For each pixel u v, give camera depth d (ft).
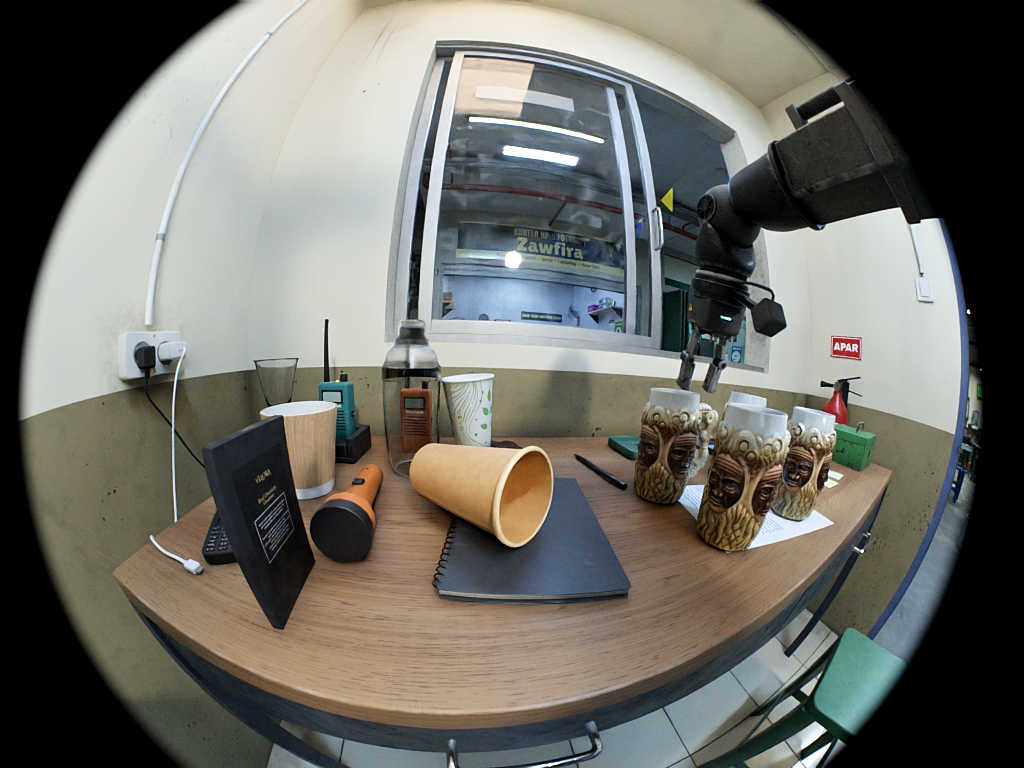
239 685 0.278
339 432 1.386
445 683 0.353
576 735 0.430
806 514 0.674
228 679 0.272
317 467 0.943
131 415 0.583
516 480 0.939
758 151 1.699
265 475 0.450
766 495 0.574
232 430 1.486
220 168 0.775
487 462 0.747
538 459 0.852
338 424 1.378
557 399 2.001
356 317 1.720
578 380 1.993
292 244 1.528
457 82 1.443
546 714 0.320
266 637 0.334
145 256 0.500
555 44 1.265
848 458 1.082
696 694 1.376
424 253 1.802
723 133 1.753
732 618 0.414
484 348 1.871
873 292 1.097
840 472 1.031
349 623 0.452
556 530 0.832
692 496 1.075
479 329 1.959
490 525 0.686
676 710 1.281
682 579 0.598
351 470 1.264
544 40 1.240
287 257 1.544
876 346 1.216
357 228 1.588
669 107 1.724
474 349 1.864
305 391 1.763
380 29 0.949
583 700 0.320
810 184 0.225
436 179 1.683
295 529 0.545
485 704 0.314
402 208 1.788
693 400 0.932
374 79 1.226
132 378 0.543
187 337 0.987
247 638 0.306
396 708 0.282
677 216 8.144
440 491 0.818
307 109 1.199
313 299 1.647
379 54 1.114
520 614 0.542
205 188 0.740
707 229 0.636
